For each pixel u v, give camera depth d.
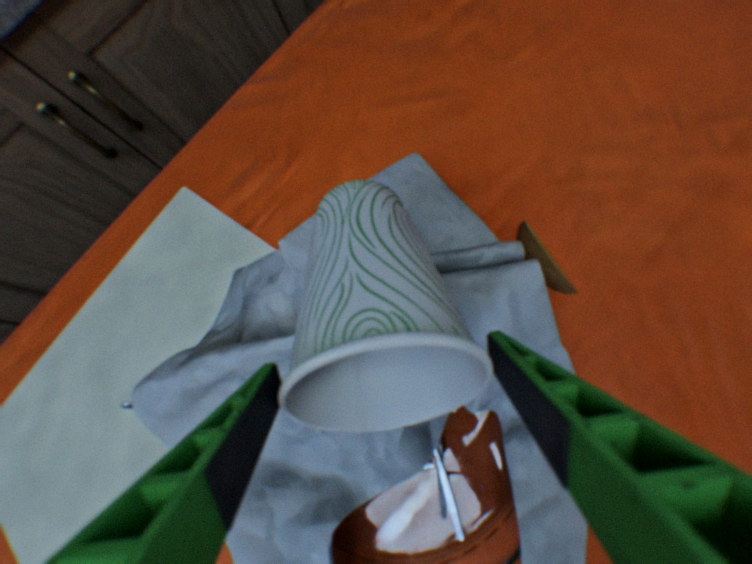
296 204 0.396
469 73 0.399
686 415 0.245
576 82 0.360
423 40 0.435
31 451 0.368
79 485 0.340
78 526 0.326
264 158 0.433
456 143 0.371
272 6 0.627
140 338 0.383
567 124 0.346
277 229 0.390
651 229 0.294
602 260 0.295
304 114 0.442
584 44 0.374
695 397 0.247
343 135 0.414
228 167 0.443
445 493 0.255
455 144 0.371
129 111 0.545
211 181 0.442
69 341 0.407
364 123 0.412
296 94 0.458
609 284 0.287
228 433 0.083
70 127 0.468
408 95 0.410
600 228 0.304
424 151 0.377
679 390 0.251
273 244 0.385
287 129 0.440
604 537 0.061
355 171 0.391
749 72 0.318
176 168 0.467
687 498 0.050
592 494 0.063
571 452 0.069
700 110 0.318
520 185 0.337
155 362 0.367
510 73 0.385
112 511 0.062
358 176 0.388
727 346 0.253
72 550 0.055
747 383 0.242
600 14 0.383
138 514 0.067
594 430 0.063
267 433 0.104
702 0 0.357
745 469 0.227
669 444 0.059
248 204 0.413
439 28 0.436
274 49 0.678
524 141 0.352
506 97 0.375
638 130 0.326
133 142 0.575
